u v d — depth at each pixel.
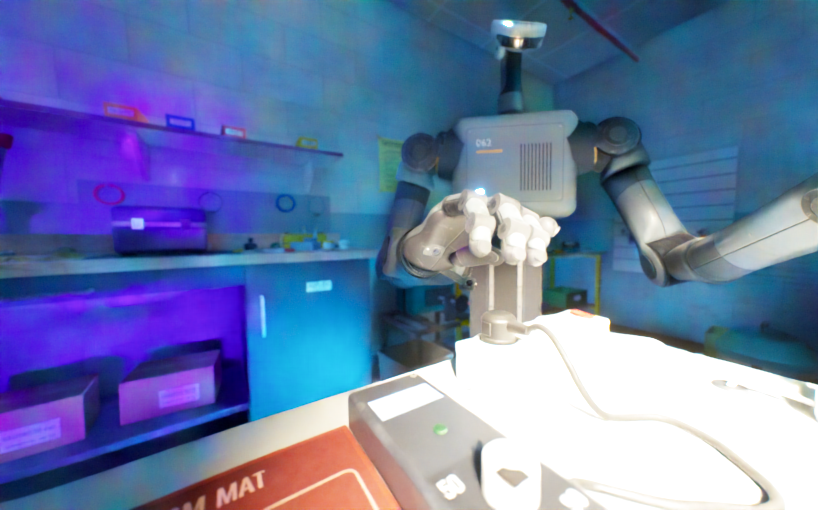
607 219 2.934
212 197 1.587
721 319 2.294
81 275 0.953
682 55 2.421
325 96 1.915
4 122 1.177
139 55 1.422
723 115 2.241
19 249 1.239
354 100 2.026
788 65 1.994
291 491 0.166
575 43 2.624
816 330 1.947
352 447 0.200
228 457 0.199
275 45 1.738
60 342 1.328
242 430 0.226
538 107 3.191
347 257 1.414
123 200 1.380
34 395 1.099
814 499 0.168
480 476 0.145
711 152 2.284
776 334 1.517
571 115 0.644
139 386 1.195
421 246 0.308
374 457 0.184
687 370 0.321
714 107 2.278
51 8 1.270
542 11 2.248
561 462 0.192
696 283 2.401
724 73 2.232
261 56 1.701
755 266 0.388
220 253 1.218
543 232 0.214
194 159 1.551
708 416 0.241
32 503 0.169
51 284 0.921
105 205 1.369
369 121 2.096
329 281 1.384
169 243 1.166
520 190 0.669
